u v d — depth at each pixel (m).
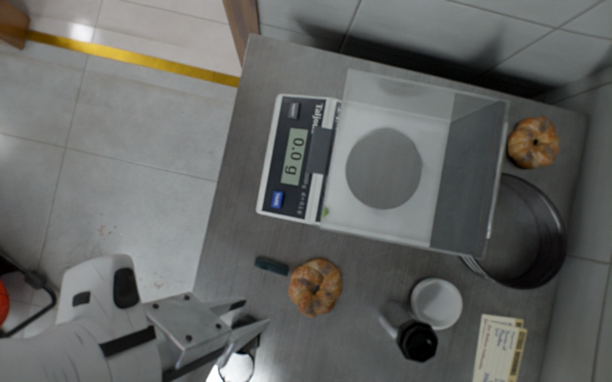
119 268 0.322
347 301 0.703
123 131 1.584
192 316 0.387
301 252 0.702
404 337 0.568
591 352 0.624
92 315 0.307
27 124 1.569
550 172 0.725
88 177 1.574
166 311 0.375
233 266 0.697
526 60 0.756
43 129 1.572
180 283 1.577
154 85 1.594
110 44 1.591
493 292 0.714
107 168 1.578
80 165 1.574
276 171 0.665
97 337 0.287
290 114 0.659
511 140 0.707
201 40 1.607
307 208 0.639
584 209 0.697
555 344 0.696
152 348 0.313
